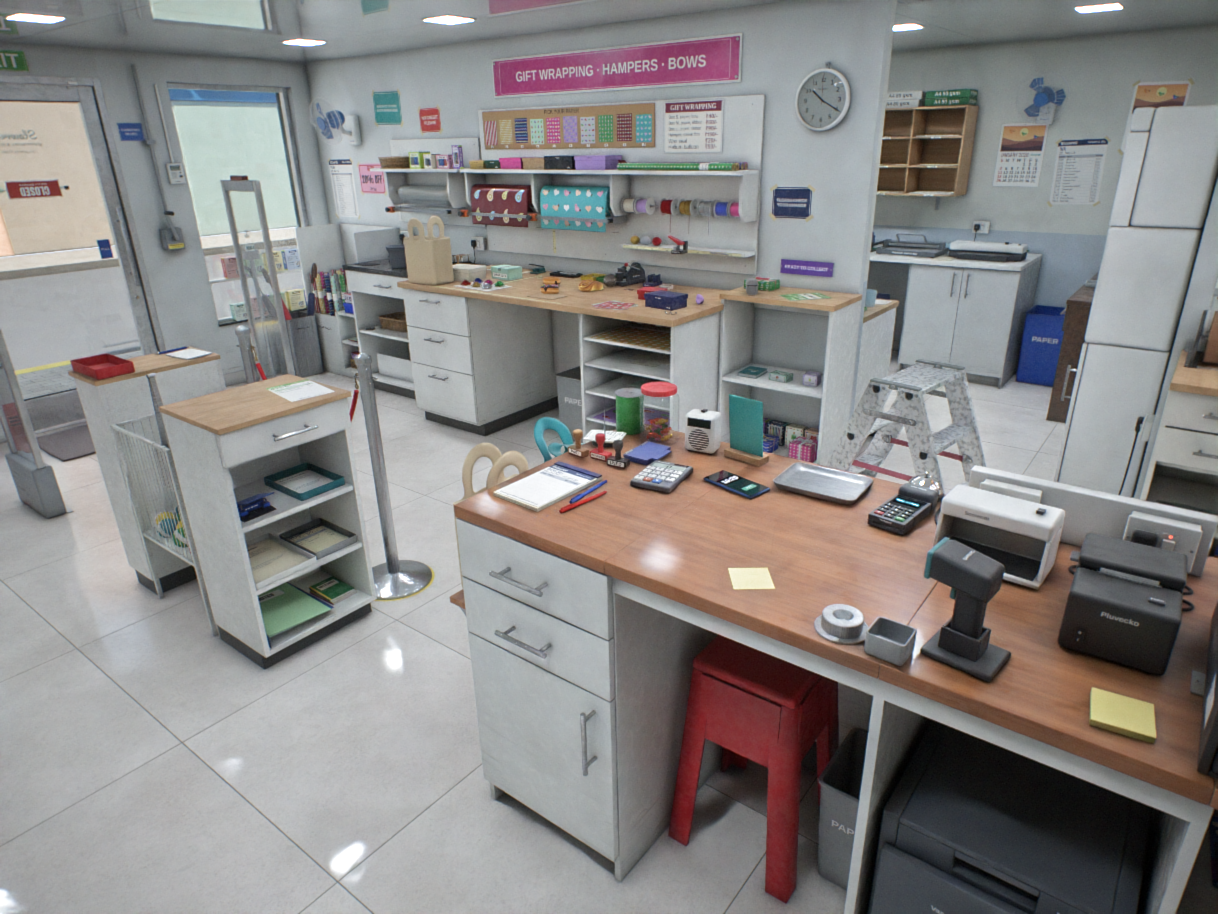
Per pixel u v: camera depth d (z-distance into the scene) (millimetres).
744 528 1639
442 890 1864
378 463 2973
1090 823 1335
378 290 5234
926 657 1223
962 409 3235
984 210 5748
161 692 2563
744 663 1774
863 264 3753
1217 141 2942
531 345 4901
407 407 5301
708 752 2132
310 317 5966
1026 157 5480
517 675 1829
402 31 4300
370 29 4203
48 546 3527
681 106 4020
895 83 5845
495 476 1873
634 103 4189
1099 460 3530
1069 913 1212
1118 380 3386
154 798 2145
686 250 4137
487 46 4700
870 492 1793
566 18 3958
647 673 1749
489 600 1803
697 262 4260
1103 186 5264
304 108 5861
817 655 1279
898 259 5560
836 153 3644
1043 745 1110
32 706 2510
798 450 3993
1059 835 1313
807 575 1458
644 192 4326
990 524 1432
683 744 1885
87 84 4752
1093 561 1247
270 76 5610
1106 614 1173
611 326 4140
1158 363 3278
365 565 2877
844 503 1728
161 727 2408
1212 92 4781
